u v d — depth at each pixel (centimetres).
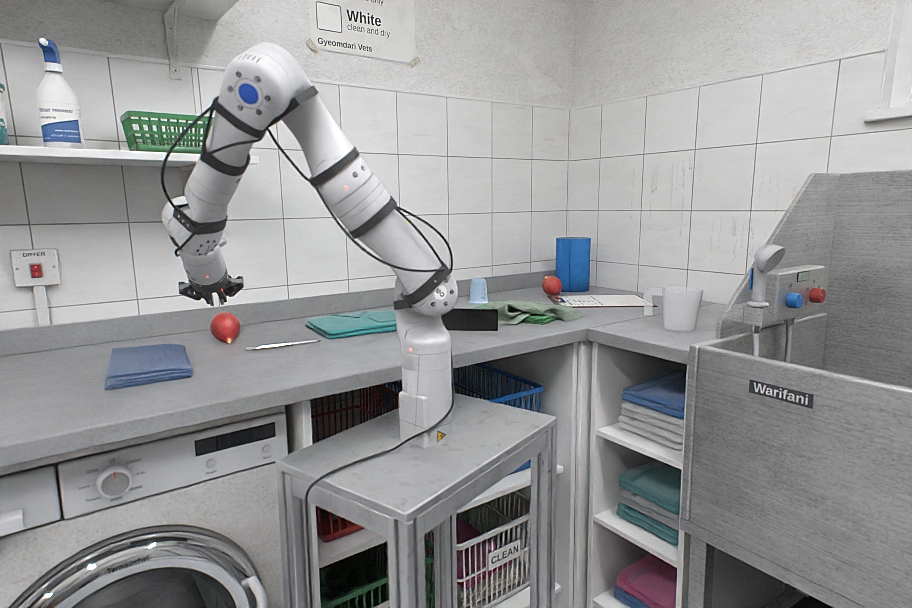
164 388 112.6
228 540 117.1
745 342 142.0
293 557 102.9
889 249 152.6
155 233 155.4
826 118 163.5
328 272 184.8
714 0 185.7
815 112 165.5
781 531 120.3
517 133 221.7
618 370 166.3
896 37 152.9
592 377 162.2
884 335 155.6
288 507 101.6
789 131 171.4
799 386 114.0
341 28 177.1
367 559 190.0
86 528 101.9
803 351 160.1
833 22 160.5
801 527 117.0
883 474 104.6
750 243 183.8
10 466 94.5
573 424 166.0
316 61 174.4
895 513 103.9
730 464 127.4
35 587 99.7
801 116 168.5
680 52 196.5
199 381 116.5
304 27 171.1
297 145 173.8
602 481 168.8
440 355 104.6
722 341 136.1
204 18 155.8
